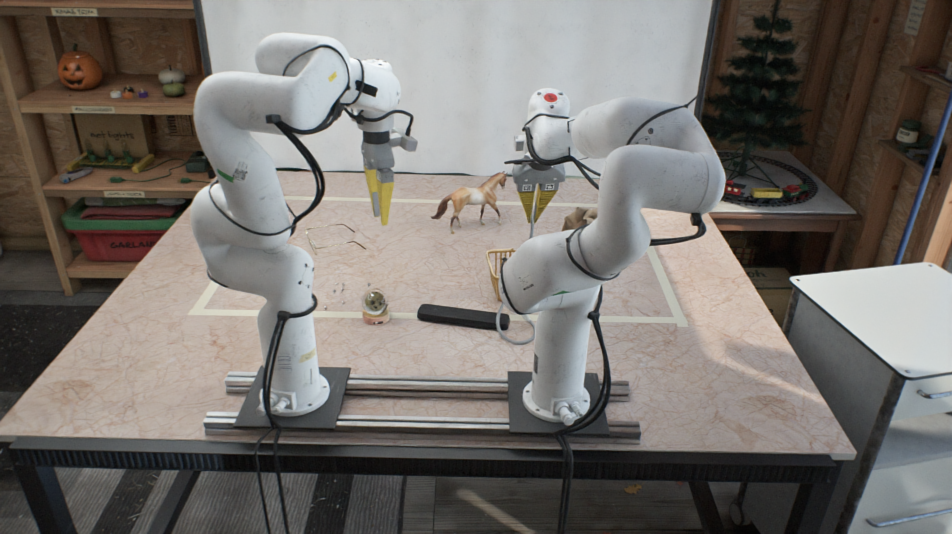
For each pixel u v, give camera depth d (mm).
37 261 3629
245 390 1418
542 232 2083
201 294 1739
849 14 3239
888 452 1706
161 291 1746
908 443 1735
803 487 1412
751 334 1651
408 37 2249
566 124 1286
